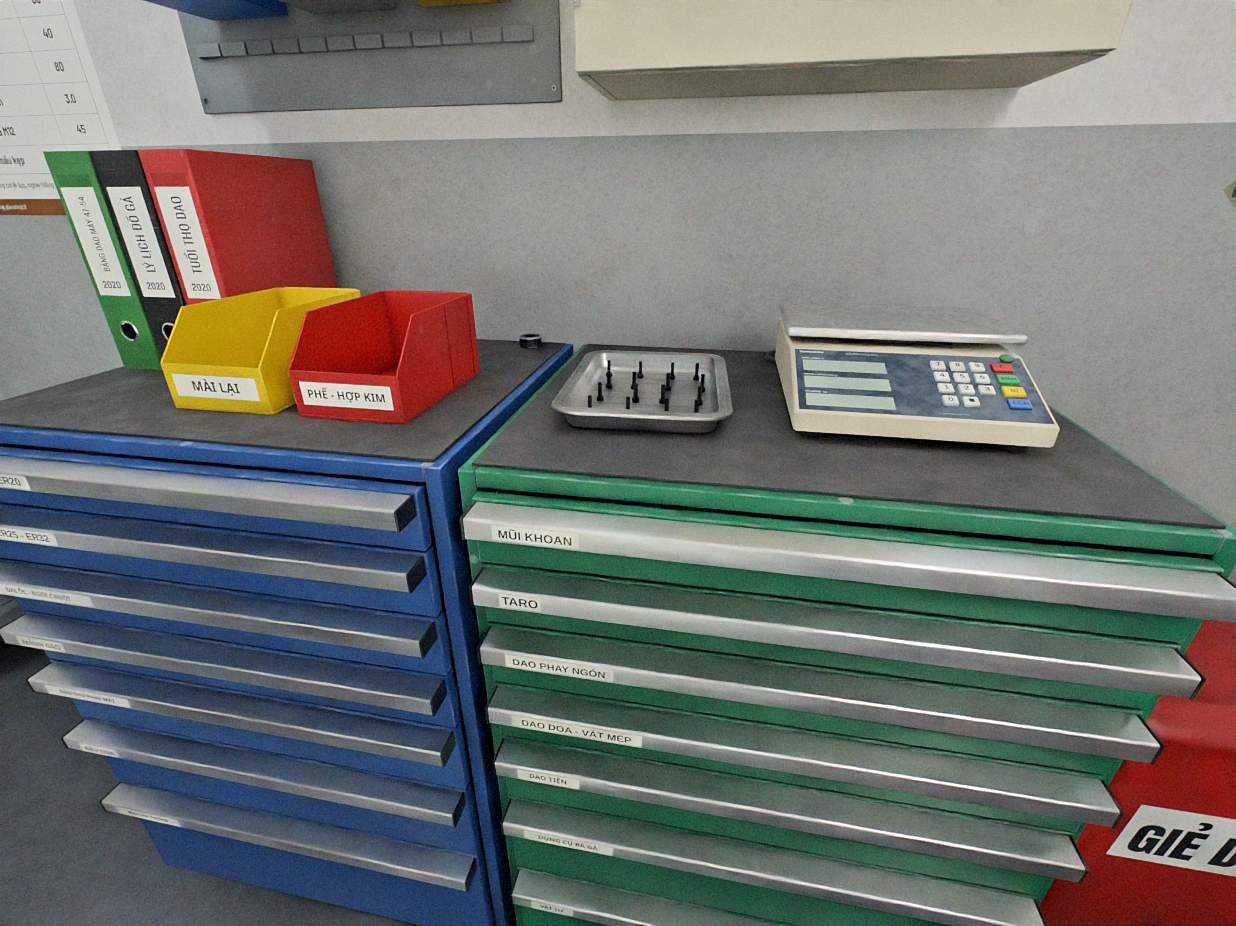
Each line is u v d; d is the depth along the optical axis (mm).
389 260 1142
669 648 636
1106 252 908
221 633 777
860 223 956
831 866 728
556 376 909
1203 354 942
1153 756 531
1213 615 463
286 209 980
